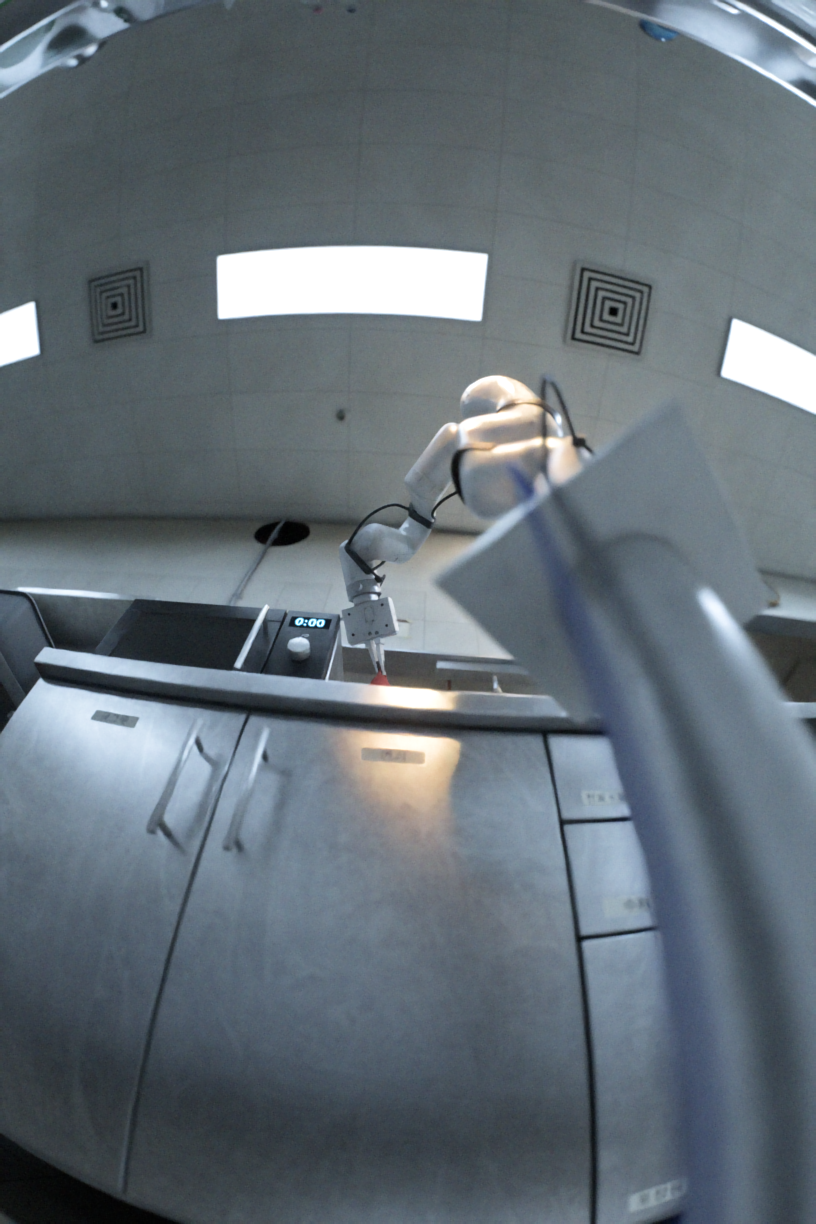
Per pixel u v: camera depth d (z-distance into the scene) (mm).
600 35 714
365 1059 293
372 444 2123
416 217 1456
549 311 1681
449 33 820
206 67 870
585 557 163
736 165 1035
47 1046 225
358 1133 231
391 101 1090
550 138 1161
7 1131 120
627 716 218
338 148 1244
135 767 522
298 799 519
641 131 1053
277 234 1498
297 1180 184
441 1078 280
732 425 1886
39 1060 208
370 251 1540
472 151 1242
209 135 1141
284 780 538
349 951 380
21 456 2107
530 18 709
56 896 362
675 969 60
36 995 264
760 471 2011
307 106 1093
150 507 2349
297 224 1473
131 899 385
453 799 534
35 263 1401
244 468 2210
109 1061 238
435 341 1807
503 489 524
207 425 2064
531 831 501
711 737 169
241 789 475
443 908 424
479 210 1420
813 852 111
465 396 752
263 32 770
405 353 1847
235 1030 299
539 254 1523
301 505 2335
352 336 1803
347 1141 224
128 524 2317
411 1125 241
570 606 151
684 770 88
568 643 365
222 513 2372
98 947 332
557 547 312
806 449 1879
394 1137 230
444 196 1389
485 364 1859
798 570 2360
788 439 1868
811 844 114
